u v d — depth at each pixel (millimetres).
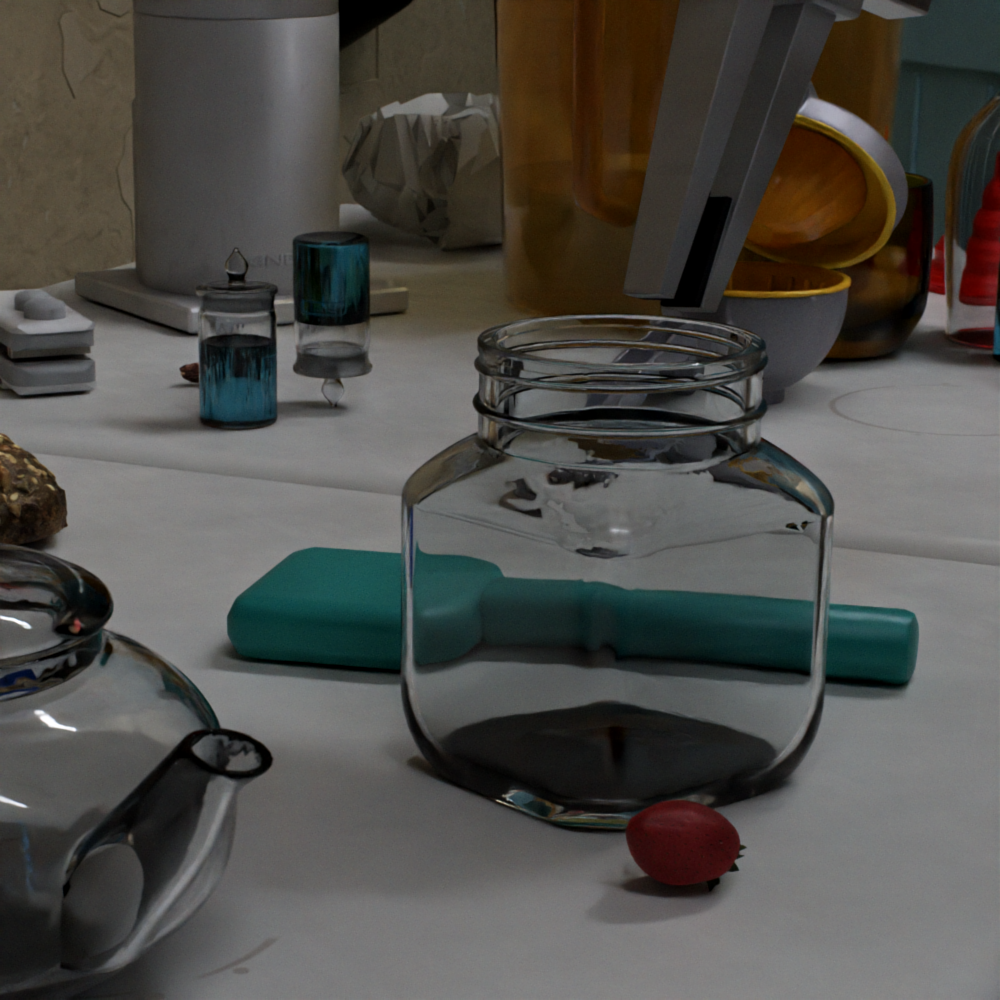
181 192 1310
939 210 2274
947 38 2217
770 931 641
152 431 1111
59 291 1400
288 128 1304
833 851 689
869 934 640
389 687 807
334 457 1073
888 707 795
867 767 747
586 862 680
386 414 1144
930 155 2273
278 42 1289
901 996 608
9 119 1742
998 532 978
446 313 1355
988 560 961
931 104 2263
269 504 1004
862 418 1147
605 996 606
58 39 1778
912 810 716
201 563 929
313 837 694
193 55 1288
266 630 819
